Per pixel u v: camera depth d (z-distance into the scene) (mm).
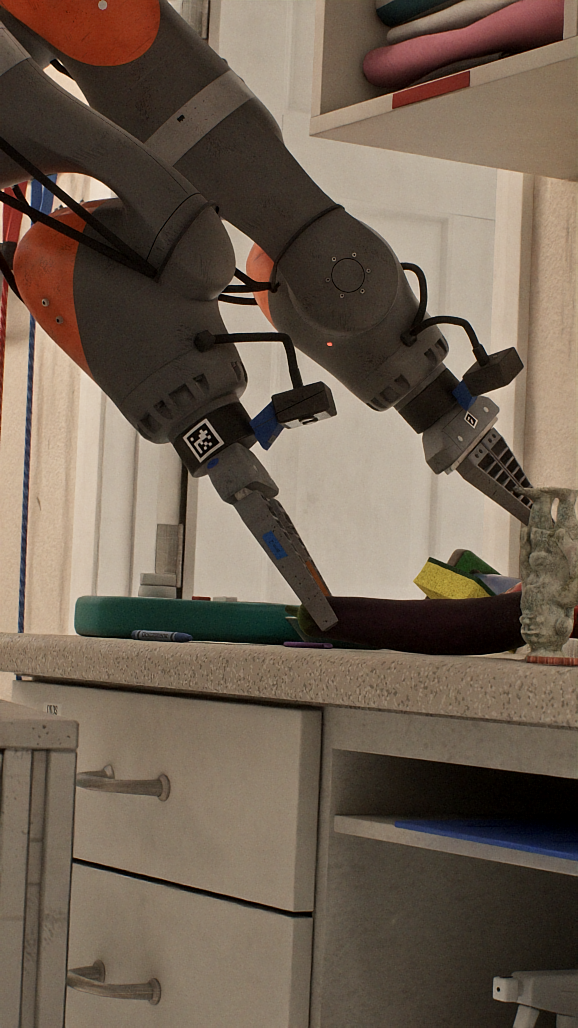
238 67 3359
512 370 2152
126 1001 1853
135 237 1759
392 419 3476
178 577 3338
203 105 2127
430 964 1694
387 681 1518
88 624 2021
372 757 1671
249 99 2157
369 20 2271
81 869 1936
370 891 1668
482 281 3557
